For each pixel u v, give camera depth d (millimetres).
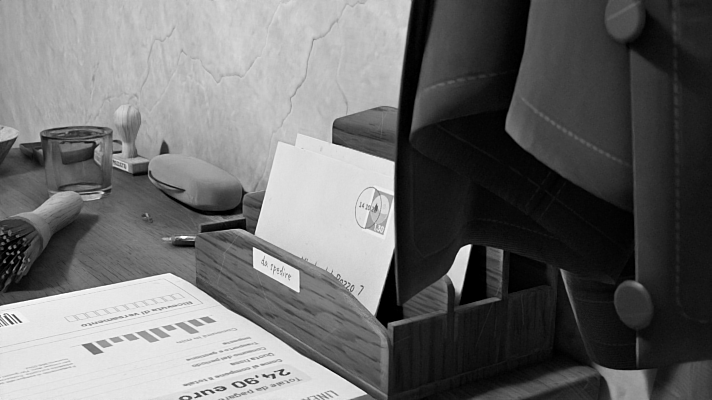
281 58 924
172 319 695
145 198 1043
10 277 759
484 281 613
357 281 631
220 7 1019
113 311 707
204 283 761
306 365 618
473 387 597
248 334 665
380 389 572
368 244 628
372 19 790
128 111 1141
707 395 419
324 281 609
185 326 681
